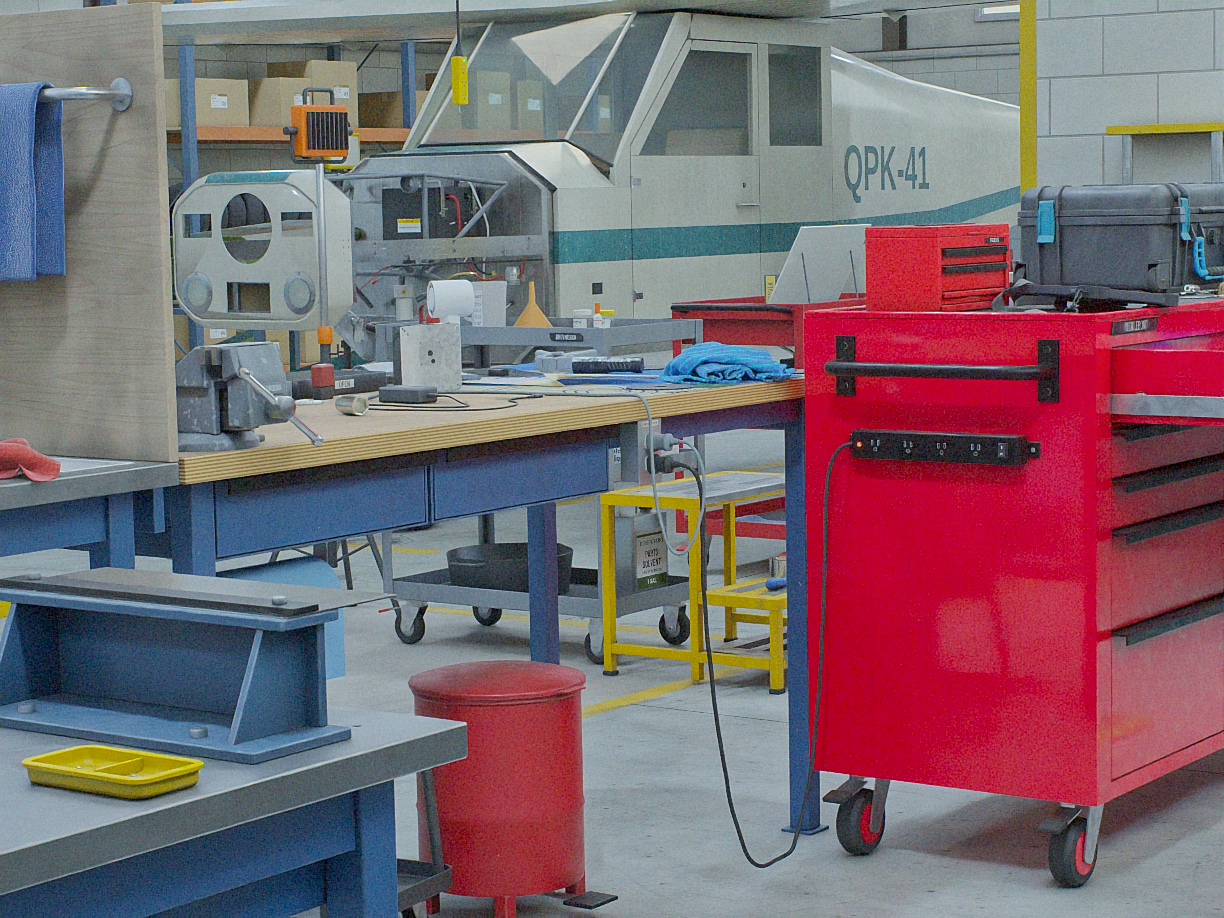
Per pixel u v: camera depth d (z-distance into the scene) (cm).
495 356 986.6
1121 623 463.8
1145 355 453.1
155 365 355.4
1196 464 483.1
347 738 219.3
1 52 367.3
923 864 486.0
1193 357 448.0
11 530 340.7
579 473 446.0
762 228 1081.4
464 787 447.4
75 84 359.3
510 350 982.1
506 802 446.8
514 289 978.3
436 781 450.6
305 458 382.7
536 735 447.4
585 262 982.5
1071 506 456.1
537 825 448.8
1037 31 915.1
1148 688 474.4
